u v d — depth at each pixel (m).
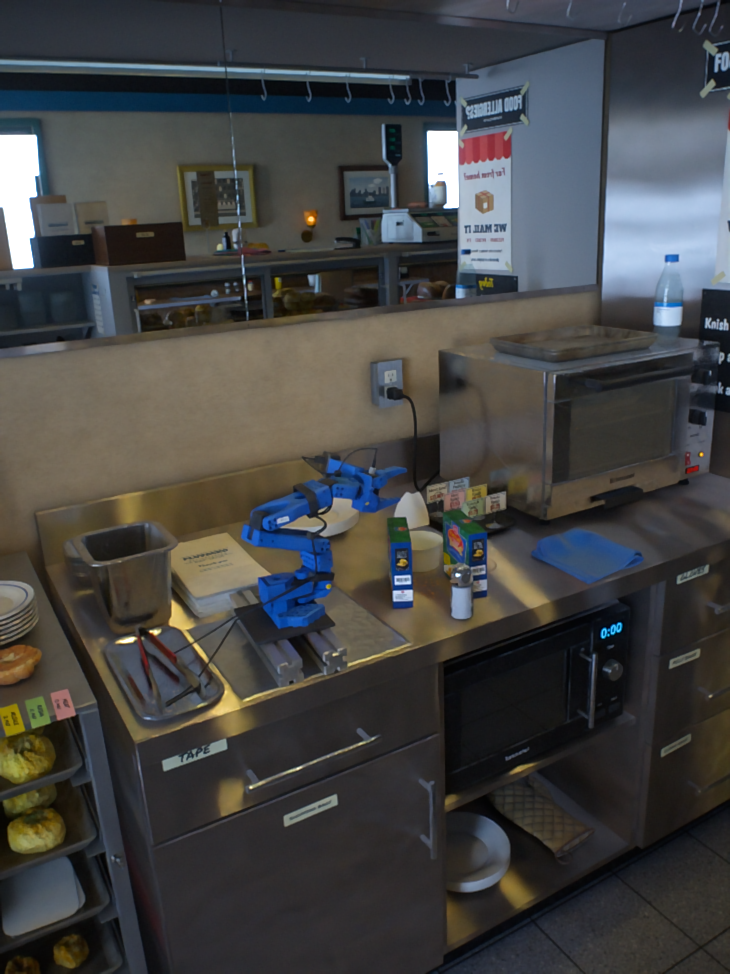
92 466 1.762
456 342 2.163
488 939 1.856
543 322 2.296
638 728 1.821
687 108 1.986
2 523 1.697
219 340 1.833
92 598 1.583
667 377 1.755
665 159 2.072
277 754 1.300
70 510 1.740
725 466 2.102
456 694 1.524
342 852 1.428
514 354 1.894
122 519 1.803
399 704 1.405
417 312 2.078
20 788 1.113
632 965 1.775
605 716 1.774
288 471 1.983
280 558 1.731
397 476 2.151
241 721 1.213
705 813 2.202
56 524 1.732
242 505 1.944
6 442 1.660
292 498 1.331
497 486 1.910
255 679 1.279
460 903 1.782
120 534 1.519
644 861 2.062
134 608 1.422
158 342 1.765
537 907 1.920
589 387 1.728
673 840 2.125
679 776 1.919
